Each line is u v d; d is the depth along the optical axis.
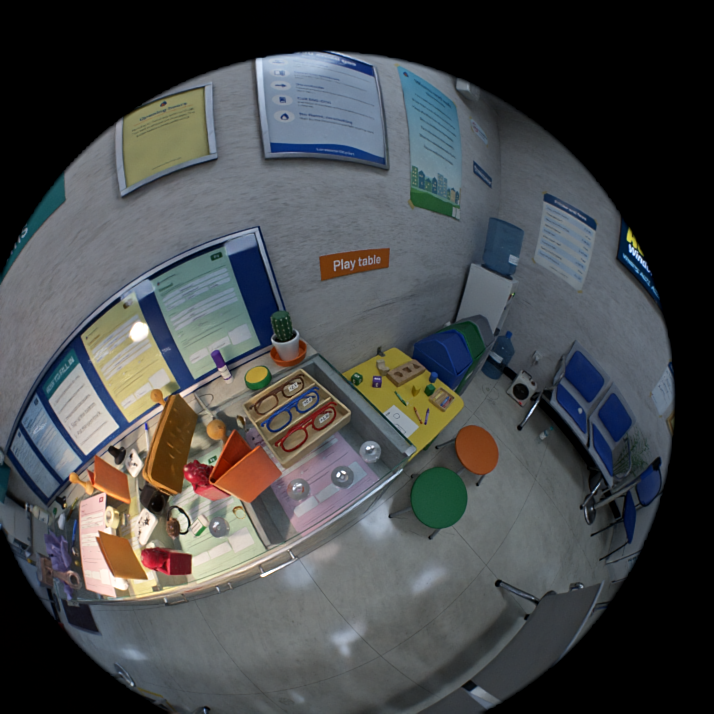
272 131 0.166
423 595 0.655
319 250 0.531
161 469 0.272
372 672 0.344
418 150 0.303
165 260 0.308
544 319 0.942
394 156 0.325
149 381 0.404
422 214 0.576
